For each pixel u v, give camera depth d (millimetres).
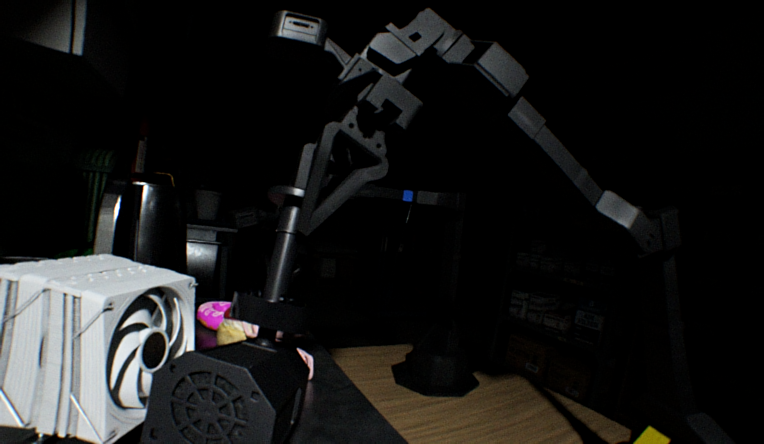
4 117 620
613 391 1952
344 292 4932
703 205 1635
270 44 273
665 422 375
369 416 402
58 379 222
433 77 338
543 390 786
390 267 3882
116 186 397
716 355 1563
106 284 246
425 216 7237
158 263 465
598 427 608
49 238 820
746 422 1502
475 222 7785
